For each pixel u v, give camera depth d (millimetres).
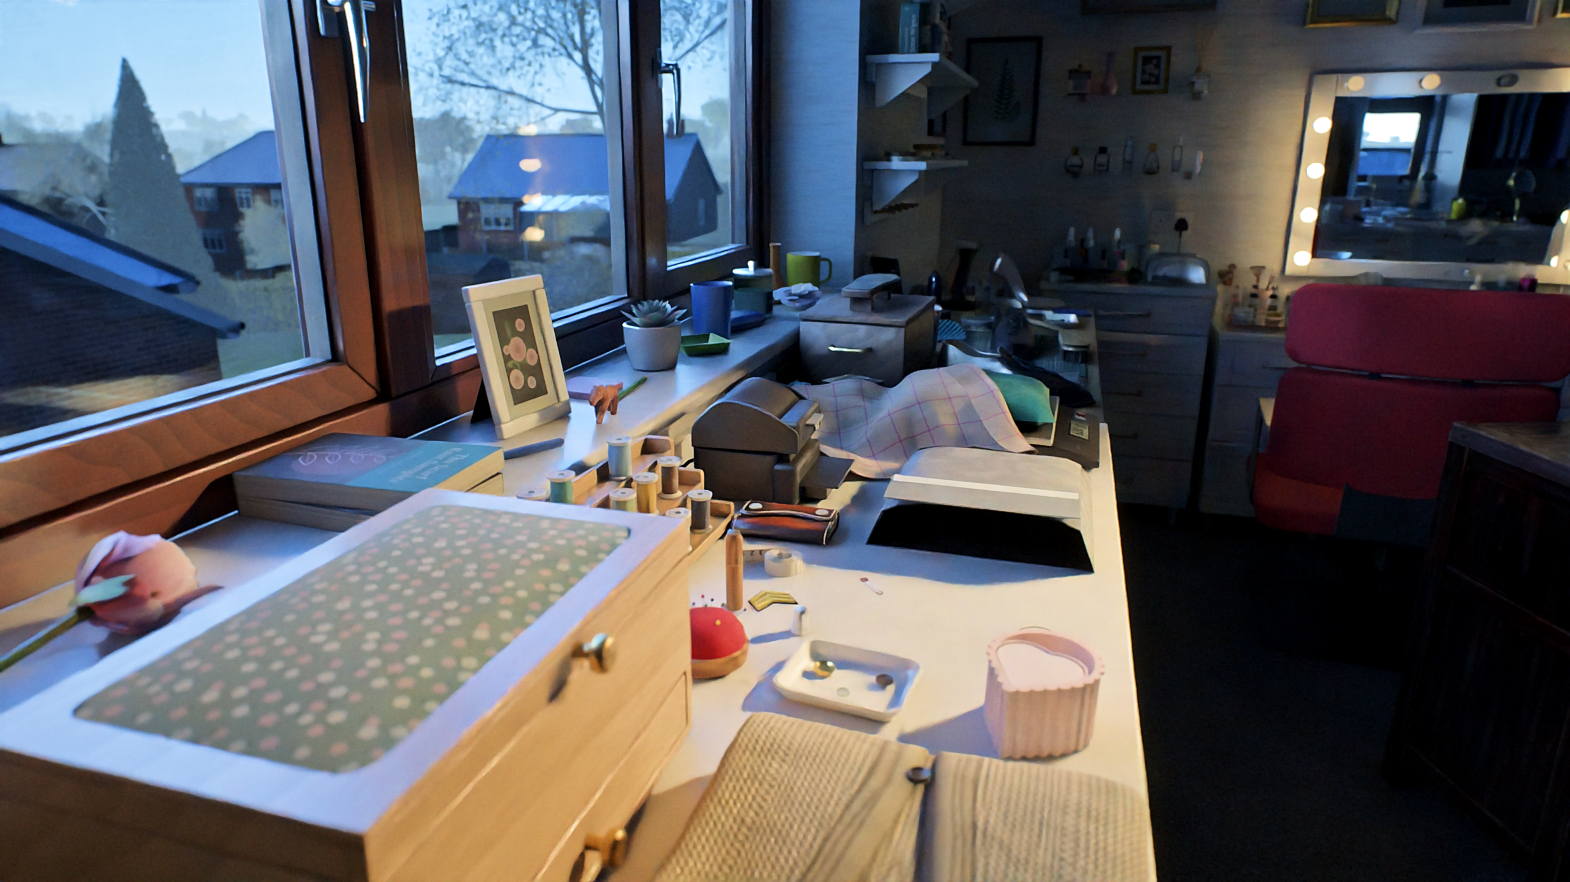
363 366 1033
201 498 834
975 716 741
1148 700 2355
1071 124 3553
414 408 1104
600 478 1016
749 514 1099
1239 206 3452
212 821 383
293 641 486
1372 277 3303
